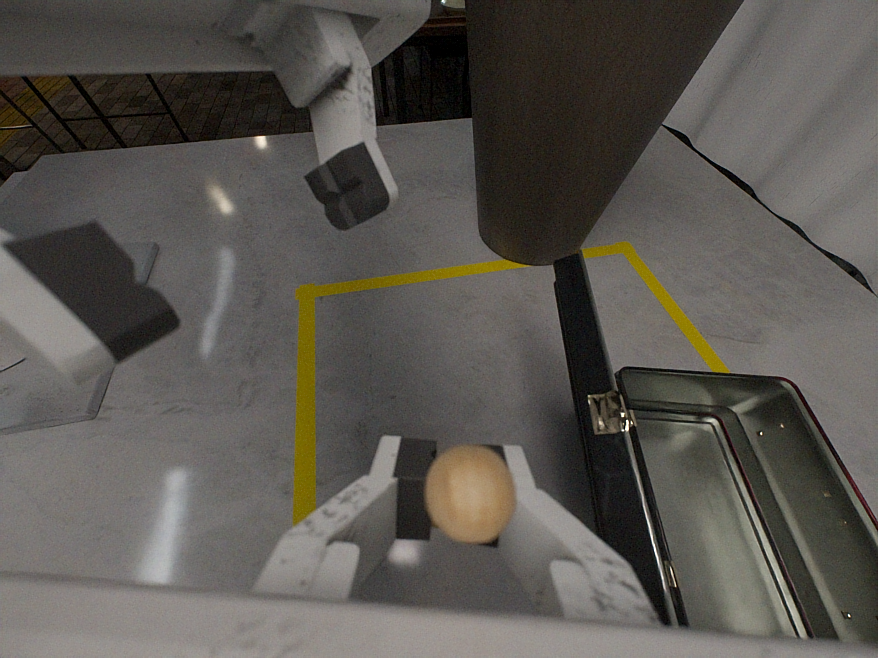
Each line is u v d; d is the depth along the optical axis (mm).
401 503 74
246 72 2933
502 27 284
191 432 349
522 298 459
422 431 353
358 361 400
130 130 2317
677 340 423
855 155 474
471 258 503
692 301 460
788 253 518
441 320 436
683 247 523
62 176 612
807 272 495
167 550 291
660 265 499
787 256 514
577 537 59
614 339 423
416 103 2620
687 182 626
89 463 331
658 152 688
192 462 332
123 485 320
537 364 401
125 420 356
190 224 540
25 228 529
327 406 367
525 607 272
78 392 358
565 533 60
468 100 2585
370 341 416
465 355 407
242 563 286
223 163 644
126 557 288
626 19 255
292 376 388
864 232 481
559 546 59
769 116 571
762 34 557
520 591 278
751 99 585
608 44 269
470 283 474
